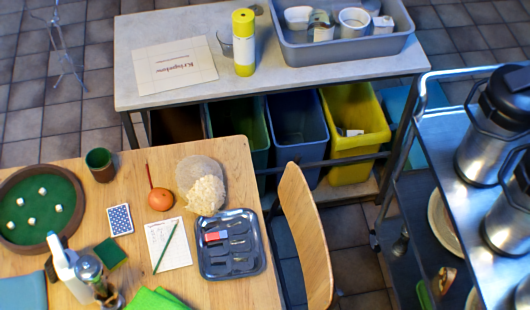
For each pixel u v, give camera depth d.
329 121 2.025
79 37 2.975
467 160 1.383
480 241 1.330
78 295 1.278
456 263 1.639
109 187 1.543
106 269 1.399
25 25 3.048
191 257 1.421
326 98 2.276
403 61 1.660
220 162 1.592
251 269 1.400
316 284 1.412
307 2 1.776
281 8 1.775
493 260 1.300
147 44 1.704
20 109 2.680
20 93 2.740
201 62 1.649
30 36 2.992
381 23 1.619
